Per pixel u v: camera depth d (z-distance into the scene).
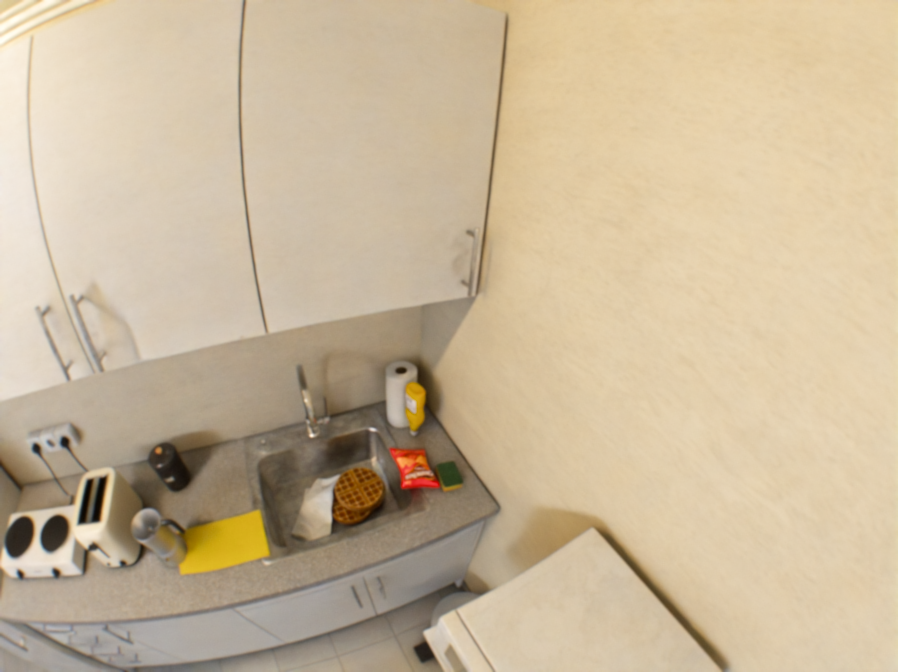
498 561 1.118
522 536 0.940
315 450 1.190
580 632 0.428
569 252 0.598
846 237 0.194
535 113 0.569
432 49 0.513
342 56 0.457
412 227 0.711
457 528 0.949
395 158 0.612
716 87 0.274
